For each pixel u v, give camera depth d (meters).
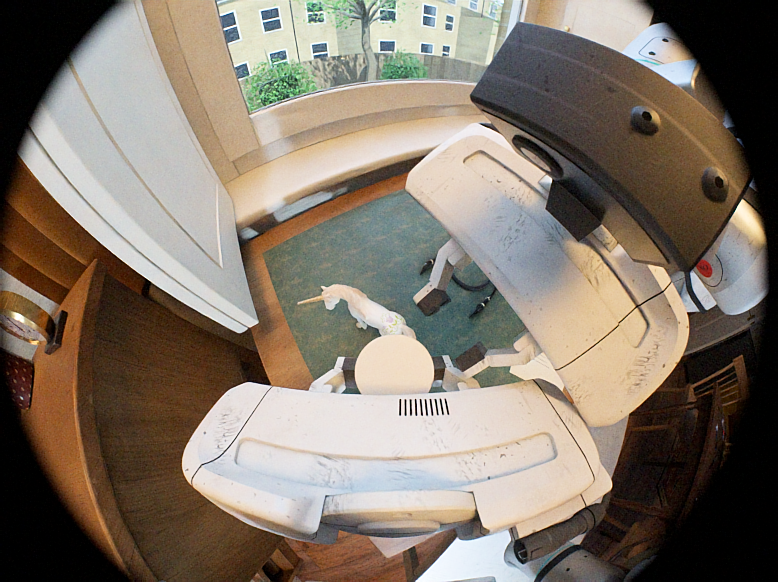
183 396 0.156
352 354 0.303
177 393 0.149
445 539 0.254
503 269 0.096
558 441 0.057
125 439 0.059
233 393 0.092
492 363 0.102
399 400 0.098
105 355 0.078
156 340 0.155
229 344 0.327
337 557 0.481
